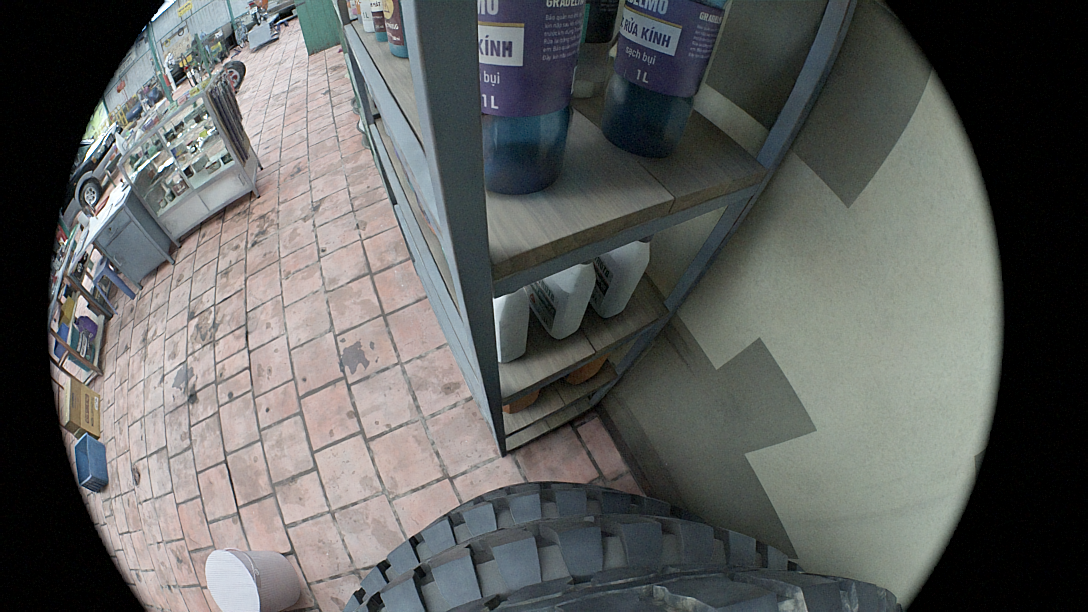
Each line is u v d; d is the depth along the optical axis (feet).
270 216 6.379
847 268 1.025
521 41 0.526
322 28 11.107
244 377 4.633
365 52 1.575
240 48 17.957
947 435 0.577
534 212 0.889
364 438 4.384
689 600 0.555
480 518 1.823
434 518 3.939
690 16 0.582
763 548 1.102
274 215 6.389
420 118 0.476
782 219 1.265
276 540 3.494
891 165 0.657
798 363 1.445
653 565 1.044
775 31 0.802
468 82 0.403
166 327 4.935
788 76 0.884
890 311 0.864
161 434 3.876
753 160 1.118
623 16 0.713
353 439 4.355
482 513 1.852
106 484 2.776
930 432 0.685
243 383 4.582
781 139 0.978
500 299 1.413
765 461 1.874
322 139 7.791
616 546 1.135
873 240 0.860
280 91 10.014
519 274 0.890
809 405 1.430
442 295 2.139
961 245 0.446
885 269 0.842
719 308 1.900
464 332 2.026
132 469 3.330
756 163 1.110
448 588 1.003
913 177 0.581
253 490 3.795
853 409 1.145
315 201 6.568
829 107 0.796
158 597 2.066
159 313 5.082
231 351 4.830
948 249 0.517
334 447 4.274
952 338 0.562
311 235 6.082
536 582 1.021
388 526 3.833
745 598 0.486
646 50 0.717
